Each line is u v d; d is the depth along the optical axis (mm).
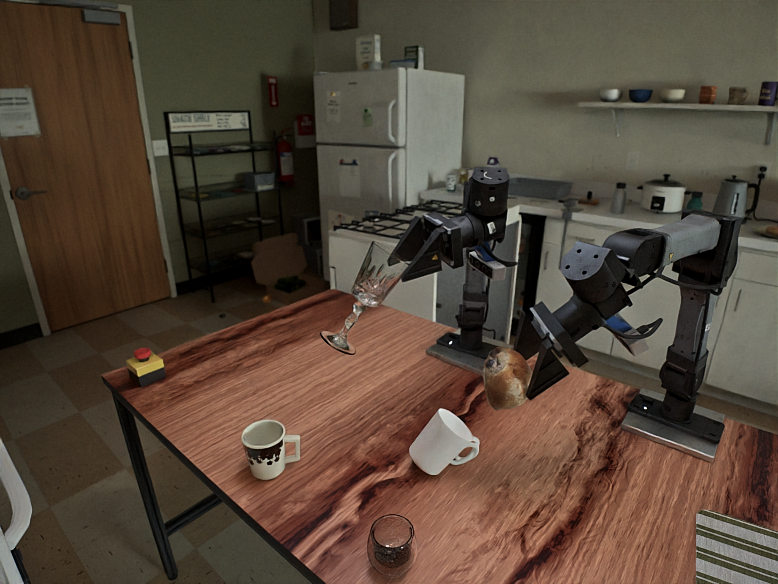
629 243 665
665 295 2363
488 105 3349
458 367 1226
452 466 878
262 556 1548
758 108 2141
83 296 3257
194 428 981
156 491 1815
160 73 3299
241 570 1495
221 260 3866
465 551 701
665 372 933
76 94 2923
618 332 668
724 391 2380
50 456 1984
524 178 3245
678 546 697
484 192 735
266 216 4330
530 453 910
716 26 2358
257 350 1312
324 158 3452
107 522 1660
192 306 3610
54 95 2828
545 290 2803
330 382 1157
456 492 816
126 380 1156
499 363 703
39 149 2839
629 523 744
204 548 1572
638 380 2593
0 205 2746
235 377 1176
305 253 4382
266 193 4270
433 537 726
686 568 660
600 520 751
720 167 2538
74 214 3090
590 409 1045
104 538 1593
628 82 2720
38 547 1541
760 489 800
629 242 666
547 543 712
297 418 1019
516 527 743
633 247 657
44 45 2716
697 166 2612
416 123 3051
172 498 1783
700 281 809
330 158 3411
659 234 682
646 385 2543
